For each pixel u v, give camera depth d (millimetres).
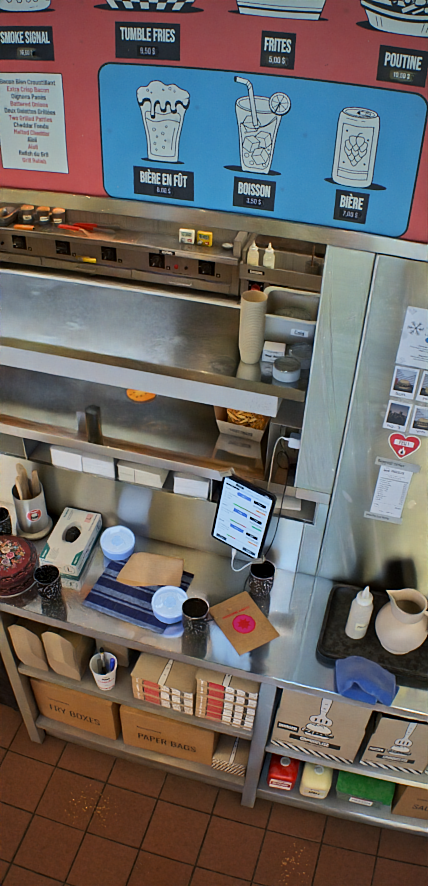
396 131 1264
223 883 2218
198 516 2067
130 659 2242
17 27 1326
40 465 2129
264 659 1872
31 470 2156
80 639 2098
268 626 1950
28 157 1514
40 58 1359
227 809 2424
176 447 1999
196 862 2277
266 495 1761
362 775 2254
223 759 2318
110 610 1978
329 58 1214
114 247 3853
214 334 1866
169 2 1224
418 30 1136
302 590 2049
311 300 1868
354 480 1820
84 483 2121
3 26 1331
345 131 1293
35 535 2164
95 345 1817
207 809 2424
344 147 1314
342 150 1319
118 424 2071
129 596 2017
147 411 2119
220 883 2218
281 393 1709
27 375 2249
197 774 2371
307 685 1812
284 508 1998
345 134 1297
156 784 2493
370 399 1651
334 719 1917
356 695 1769
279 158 1365
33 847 2290
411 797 2133
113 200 1509
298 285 3683
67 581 2056
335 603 2001
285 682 1826
